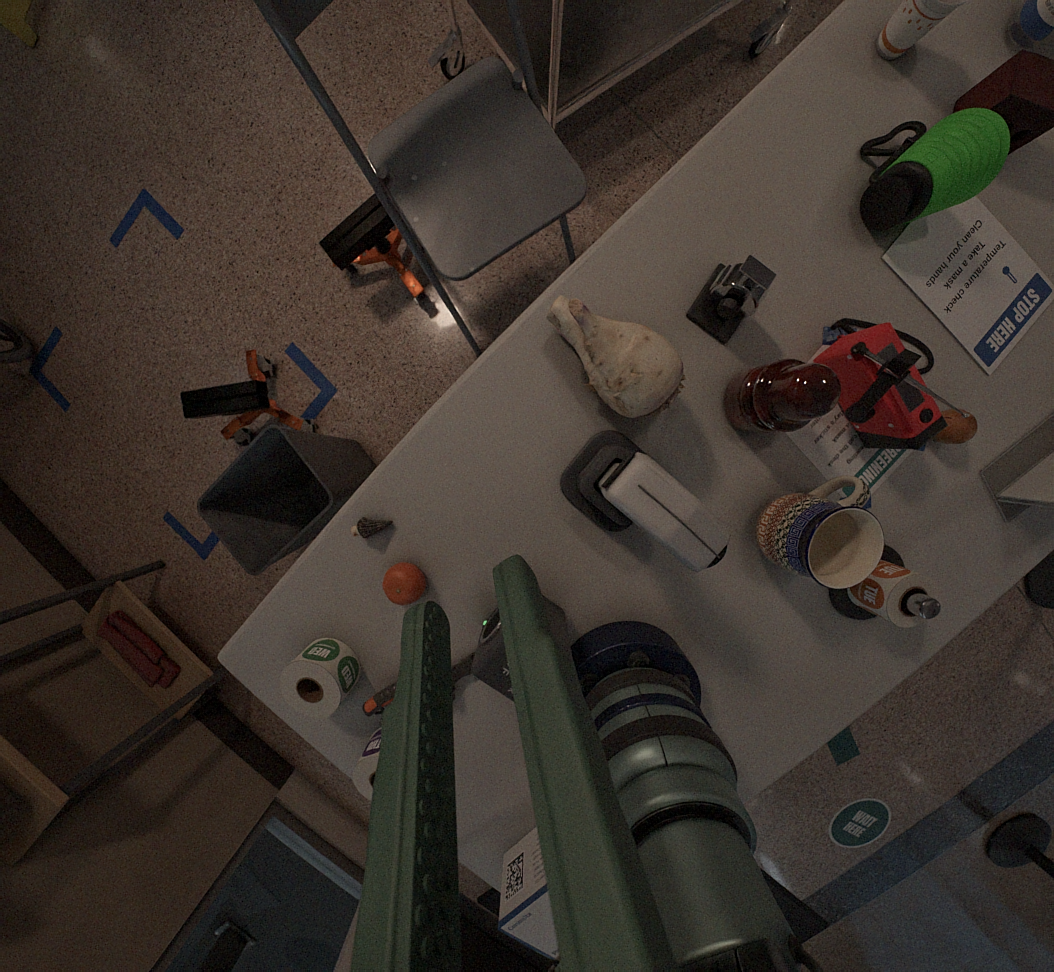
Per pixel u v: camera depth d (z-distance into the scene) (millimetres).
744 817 205
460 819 440
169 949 779
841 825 1263
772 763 410
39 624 1028
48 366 1135
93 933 705
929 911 1319
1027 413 338
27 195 1051
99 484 1190
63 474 1192
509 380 359
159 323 1096
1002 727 1177
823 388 253
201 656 1270
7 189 1050
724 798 205
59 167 1033
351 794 1330
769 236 328
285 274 1059
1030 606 1105
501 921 367
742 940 139
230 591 1222
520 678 77
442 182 592
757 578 377
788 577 375
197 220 1044
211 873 928
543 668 76
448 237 606
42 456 1186
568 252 889
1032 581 1074
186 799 1011
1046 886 1281
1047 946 1331
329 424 1120
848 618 379
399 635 404
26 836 658
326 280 1058
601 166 979
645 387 271
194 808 1009
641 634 358
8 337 1063
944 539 362
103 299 1092
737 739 407
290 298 1069
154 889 825
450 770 80
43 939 653
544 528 379
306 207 1028
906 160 268
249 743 1267
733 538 372
